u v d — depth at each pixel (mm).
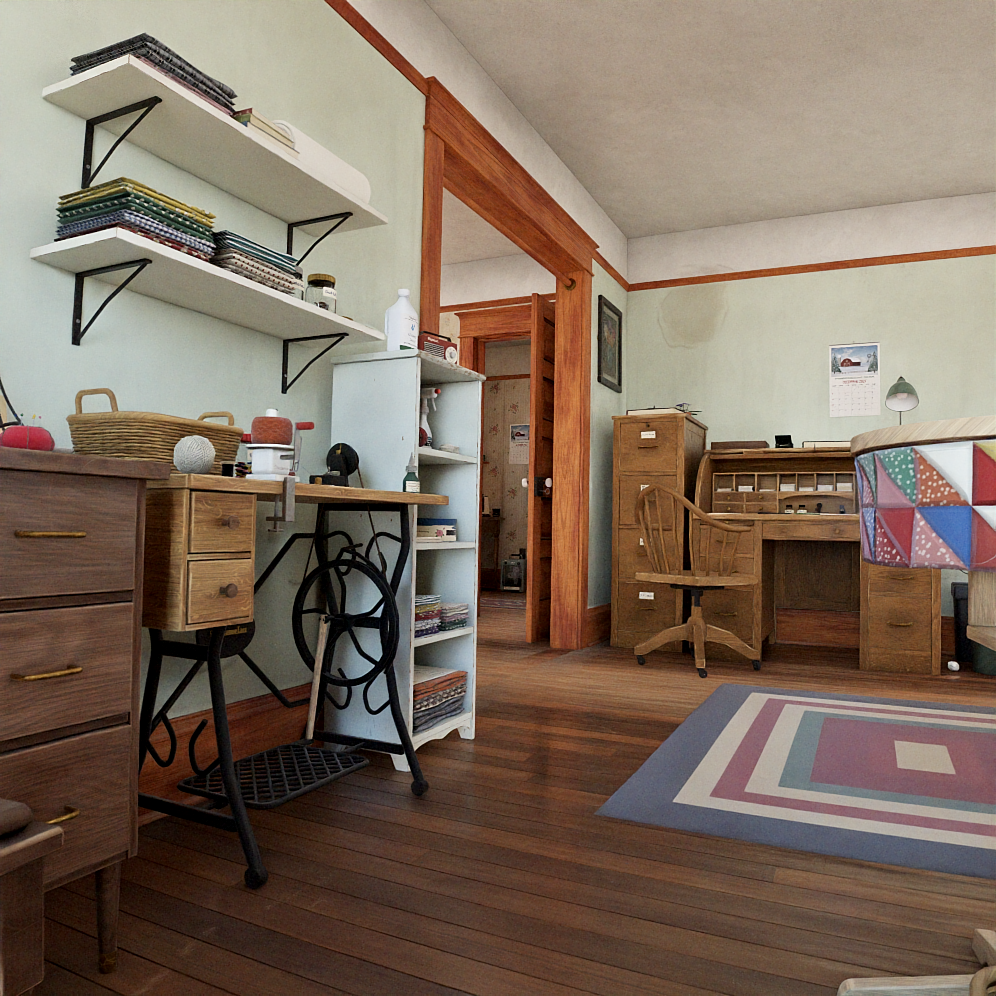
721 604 4072
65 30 1538
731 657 4039
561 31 2999
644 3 2816
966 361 4303
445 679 2315
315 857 1546
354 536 2218
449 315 5784
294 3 2177
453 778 2063
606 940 1250
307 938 1235
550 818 1789
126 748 1121
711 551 4108
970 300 4306
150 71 1427
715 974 1151
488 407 8527
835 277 4628
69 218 1471
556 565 4362
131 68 1400
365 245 2502
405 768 2110
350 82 2422
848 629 4491
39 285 1503
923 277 4417
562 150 3988
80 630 1056
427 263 2814
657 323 5095
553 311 4767
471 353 5664
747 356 4835
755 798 1921
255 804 1497
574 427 4354
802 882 1463
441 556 2523
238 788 1442
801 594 4554
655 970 1162
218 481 1310
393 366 2188
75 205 1466
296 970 1142
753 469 4598
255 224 2049
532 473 4493
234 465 1618
